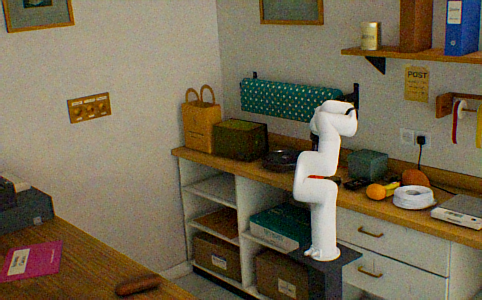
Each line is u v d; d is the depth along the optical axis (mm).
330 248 2227
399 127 2853
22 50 2844
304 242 3010
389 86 2837
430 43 2583
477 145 2432
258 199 3376
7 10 2737
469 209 2338
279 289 3235
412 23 2454
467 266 2447
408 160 2862
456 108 2461
